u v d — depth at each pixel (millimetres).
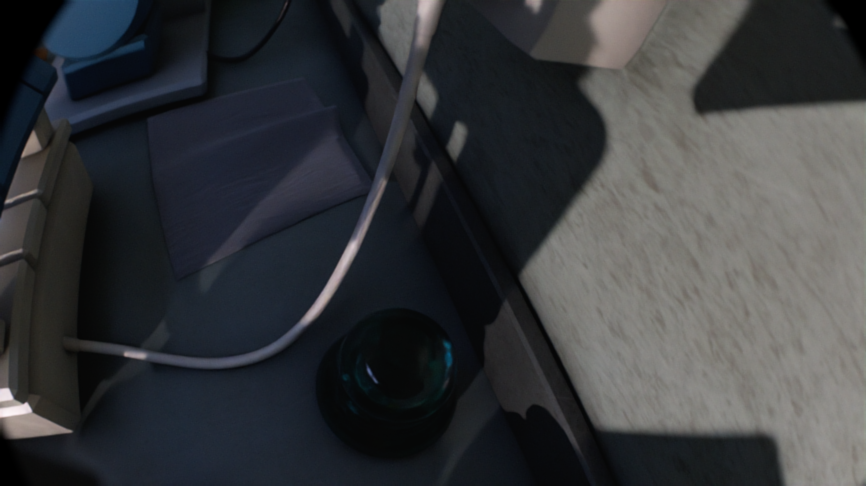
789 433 99
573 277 195
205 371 219
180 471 184
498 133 221
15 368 108
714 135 111
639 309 160
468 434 243
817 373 89
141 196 264
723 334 124
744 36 87
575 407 204
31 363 127
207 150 287
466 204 255
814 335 90
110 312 215
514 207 225
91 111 258
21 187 146
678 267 138
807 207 86
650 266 151
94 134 279
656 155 135
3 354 106
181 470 185
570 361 210
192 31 344
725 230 116
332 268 278
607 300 177
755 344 112
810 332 91
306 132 322
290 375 234
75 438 166
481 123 233
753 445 114
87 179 225
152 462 181
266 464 203
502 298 228
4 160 91
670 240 139
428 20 129
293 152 318
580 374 204
